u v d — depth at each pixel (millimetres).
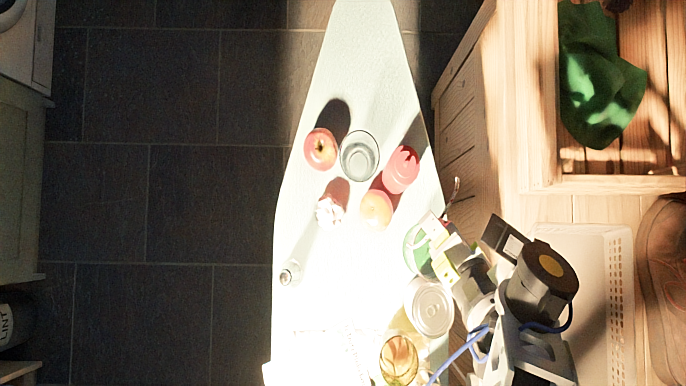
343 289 857
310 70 1803
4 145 1518
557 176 719
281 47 1808
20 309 1653
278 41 1810
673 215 825
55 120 1790
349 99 880
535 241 454
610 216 885
